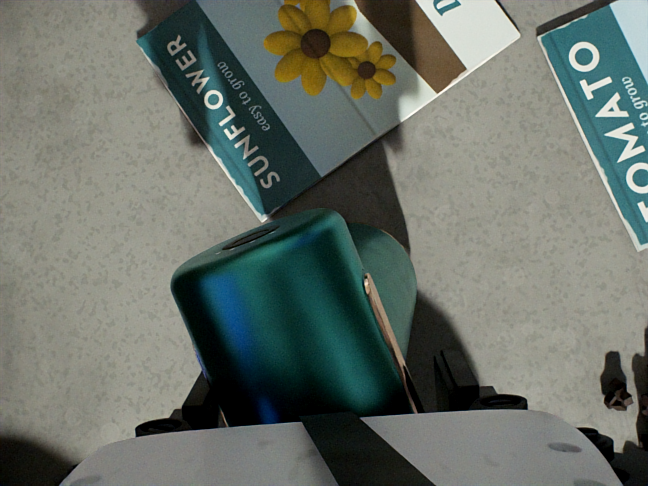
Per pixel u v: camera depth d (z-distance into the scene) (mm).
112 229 365
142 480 165
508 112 351
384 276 285
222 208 360
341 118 355
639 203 340
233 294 222
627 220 340
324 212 237
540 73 351
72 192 368
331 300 226
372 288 238
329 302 226
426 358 347
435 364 264
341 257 231
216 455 173
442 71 352
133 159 366
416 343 348
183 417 233
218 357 230
